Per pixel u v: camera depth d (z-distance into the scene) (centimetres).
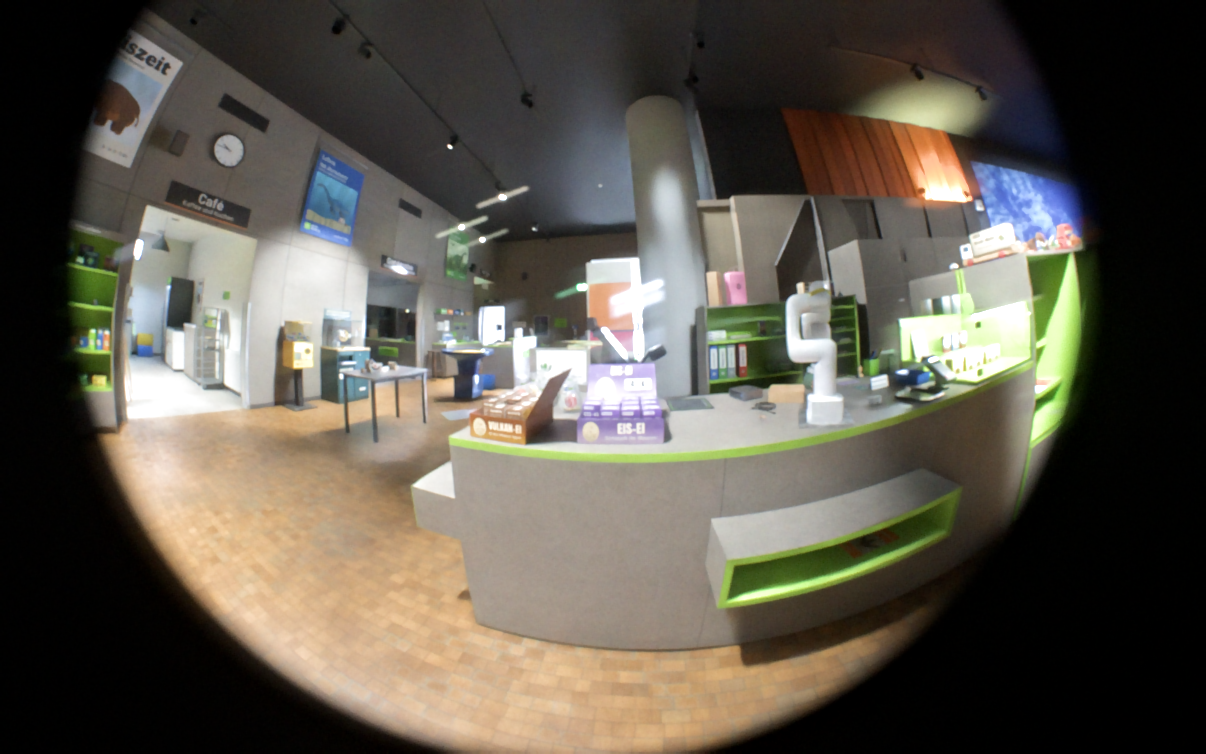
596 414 95.1
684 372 310.2
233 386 265.6
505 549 76.3
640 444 84.1
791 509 62.4
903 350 99.9
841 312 250.7
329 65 265.3
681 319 322.3
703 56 304.4
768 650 44.5
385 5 210.2
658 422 84.7
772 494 66.1
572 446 84.9
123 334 100.4
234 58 191.2
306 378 346.1
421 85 339.7
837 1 181.4
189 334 275.7
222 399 239.5
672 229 343.9
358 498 148.3
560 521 76.1
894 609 34.5
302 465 167.4
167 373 238.5
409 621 63.4
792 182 357.8
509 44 292.8
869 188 327.2
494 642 61.6
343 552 92.8
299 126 336.7
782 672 32.9
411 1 214.0
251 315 270.9
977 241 82.5
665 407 124.5
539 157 553.1
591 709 33.7
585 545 72.9
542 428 99.5
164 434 106.2
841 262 267.0
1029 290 48.7
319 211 391.1
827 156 349.2
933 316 97.9
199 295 351.6
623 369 116.6
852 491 59.5
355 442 241.9
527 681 44.7
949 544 37.7
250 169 265.5
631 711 31.9
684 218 345.2
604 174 625.3
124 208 103.9
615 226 965.4
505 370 603.8
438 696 32.4
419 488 85.8
